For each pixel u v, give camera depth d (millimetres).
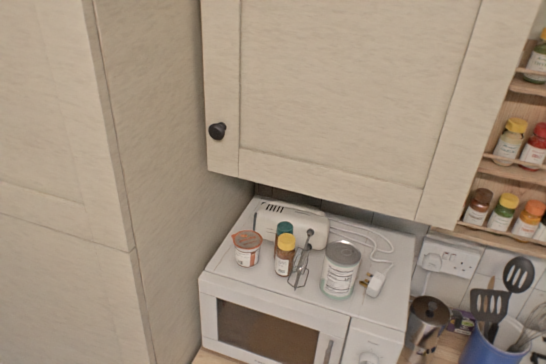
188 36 714
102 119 561
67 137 614
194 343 1100
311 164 789
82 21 491
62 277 826
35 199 707
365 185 773
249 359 1054
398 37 629
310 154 786
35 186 701
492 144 972
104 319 858
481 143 662
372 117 708
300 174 808
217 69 748
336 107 720
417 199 752
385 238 1094
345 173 773
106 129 571
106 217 669
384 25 626
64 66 535
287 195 1260
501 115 932
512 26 566
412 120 688
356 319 887
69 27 501
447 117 659
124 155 621
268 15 676
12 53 563
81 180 641
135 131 633
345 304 915
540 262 1098
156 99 667
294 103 742
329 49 672
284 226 960
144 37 601
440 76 638
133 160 646
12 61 571
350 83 690
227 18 693
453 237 1146
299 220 1014
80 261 761
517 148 906
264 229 1036
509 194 998
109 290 779
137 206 687
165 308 881
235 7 678
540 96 886
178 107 738
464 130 660
